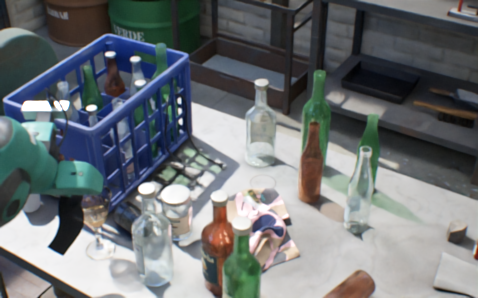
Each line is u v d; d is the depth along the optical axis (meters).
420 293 1.420
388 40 3.624
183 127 1.904
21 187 1.052
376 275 1.465
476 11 2.792
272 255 1.516
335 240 1.559
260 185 1.735
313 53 3.181
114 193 1.694
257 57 3.951
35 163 1.095
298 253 1.515
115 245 1.553
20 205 1.066
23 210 1.655
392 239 1.560
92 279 1.464
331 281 1.451
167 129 1.797
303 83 3.725
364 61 3.543
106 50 1.898
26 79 1.876
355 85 3.343
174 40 3.747
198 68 3.799
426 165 3.173
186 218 1.528
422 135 3.067
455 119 3.097
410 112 3.202
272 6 3.253
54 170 1.161
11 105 1.578
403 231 1.582
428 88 3.391
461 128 3.081
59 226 1.359
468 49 3.392
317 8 3.044
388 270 1.477
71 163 1.205
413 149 3.284
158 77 1.678
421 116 3.171
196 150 1.858
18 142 1.031
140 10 3.775
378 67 3.511
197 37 4.087
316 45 3.149
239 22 4.152
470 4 2.854
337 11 3.712
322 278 1.459
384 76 3.493
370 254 1.519
